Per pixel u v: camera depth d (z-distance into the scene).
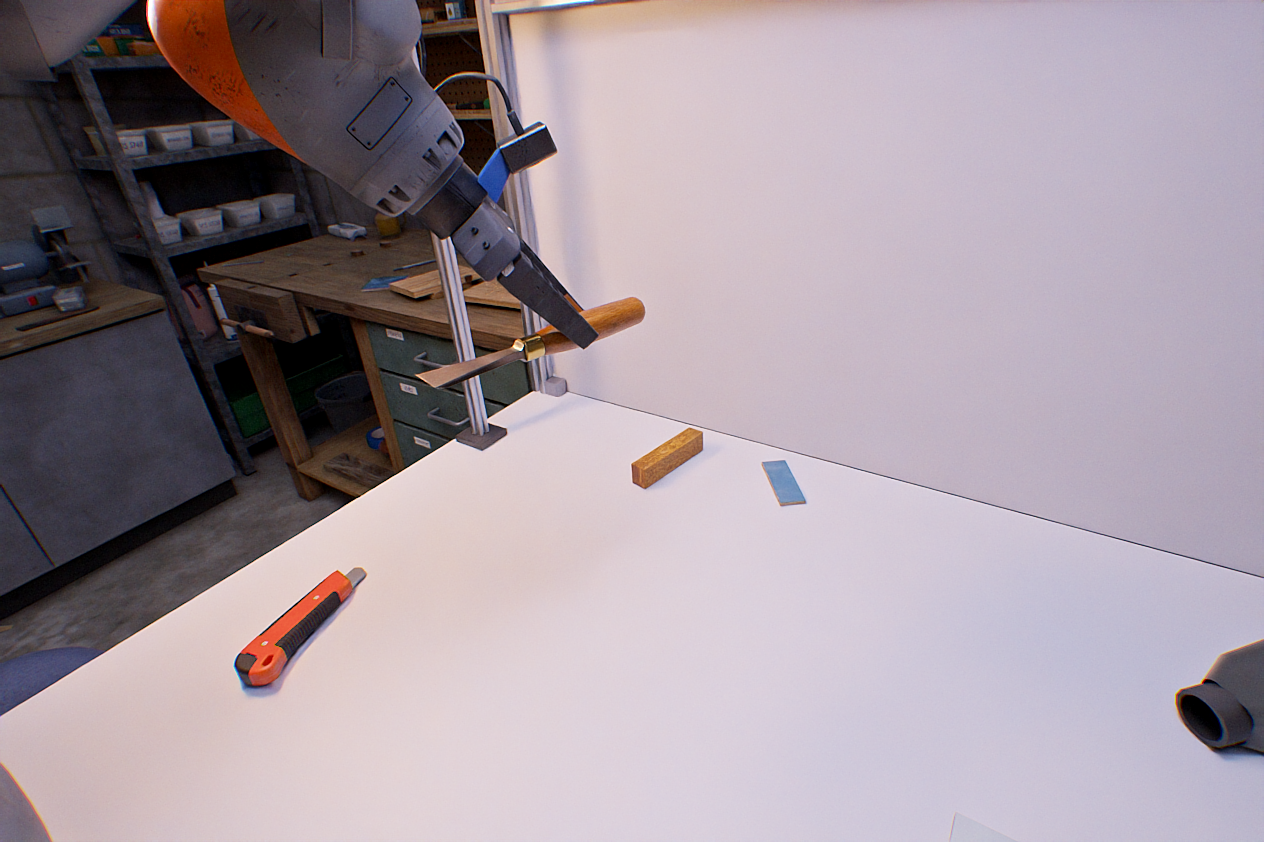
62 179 2.168
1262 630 0.635
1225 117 0.558
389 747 0.579
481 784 0.544
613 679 0.628
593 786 0.537
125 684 0.657
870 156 0.727
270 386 2.168
